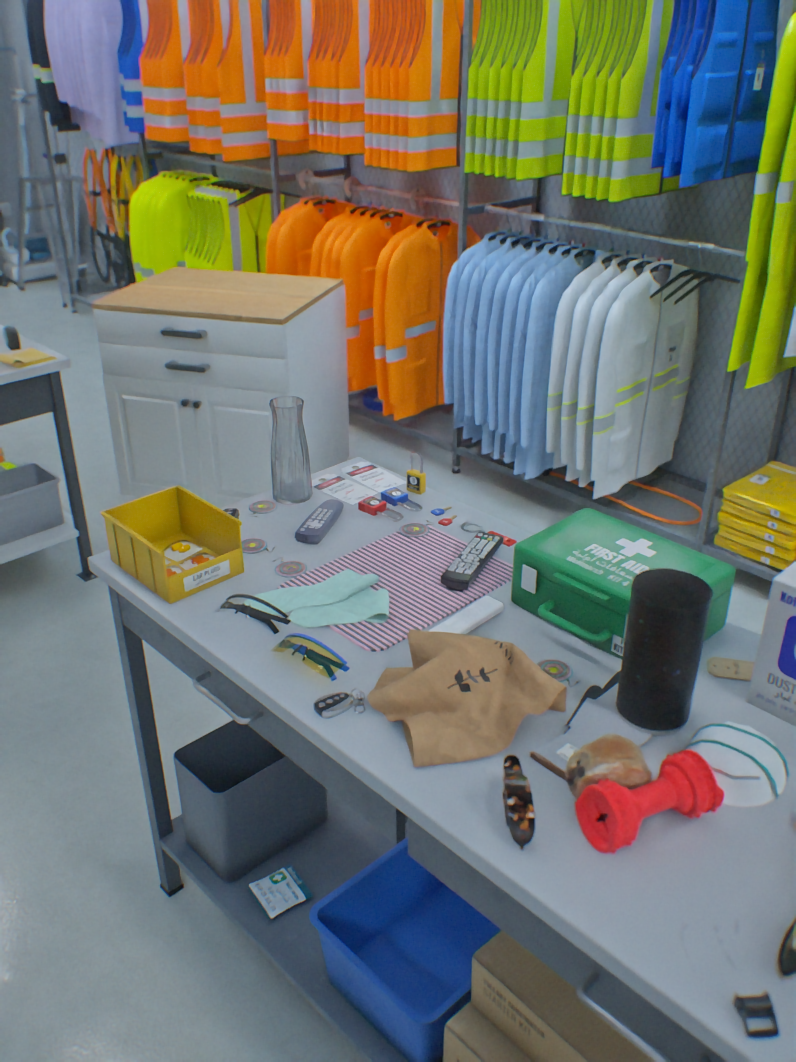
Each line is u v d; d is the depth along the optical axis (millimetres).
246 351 3388
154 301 3501
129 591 1611
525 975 1330
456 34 3410
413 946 1768
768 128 2458
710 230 3336
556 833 1127
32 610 3101
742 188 3202
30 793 2367
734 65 2719
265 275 3858
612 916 1022
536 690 1285
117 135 5037
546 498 3824
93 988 1888
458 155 3626
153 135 4621
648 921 1016
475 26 3462
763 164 2502
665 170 2787
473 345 3539
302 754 1390
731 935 1000
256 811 1874
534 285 3293
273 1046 1781
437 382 4136
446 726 1259
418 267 3802
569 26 3062
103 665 2837
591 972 1047
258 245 4749
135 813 2308
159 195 4865
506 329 3368
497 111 3174
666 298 2964
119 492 3874
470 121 3239
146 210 4906
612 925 1012
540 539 1536
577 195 3017
